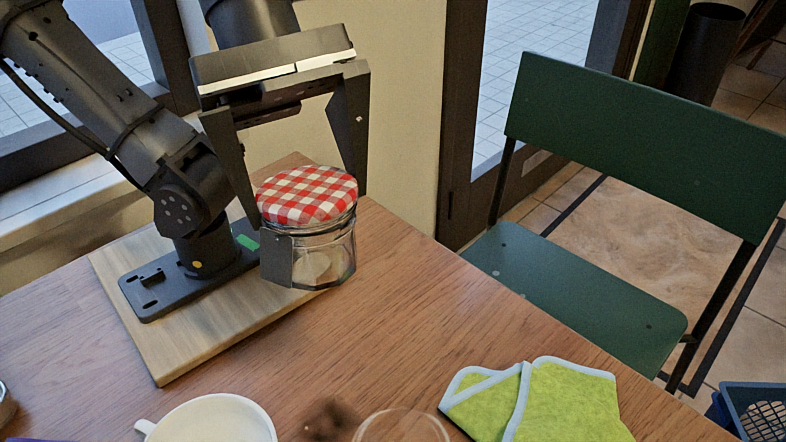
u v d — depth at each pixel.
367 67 0.343
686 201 0.847
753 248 0.794
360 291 0.589
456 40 1.171
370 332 0.546
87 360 0.524
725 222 0.810
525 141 1.004
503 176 1.069
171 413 0.419
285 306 0.556
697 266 1.630
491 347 0.530
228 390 0.497
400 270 0.612
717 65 2.015
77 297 0.587
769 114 2.331
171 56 0.817
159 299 0.550
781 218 1.798
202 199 0.489
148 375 0.510
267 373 0.511
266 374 0.510
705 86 2.071
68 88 0.461
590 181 1.975
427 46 1.128
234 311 0.550
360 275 0.607
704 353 1.391
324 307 0.572
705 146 0.800
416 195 1.365
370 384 0.500
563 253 1.045
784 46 2.890
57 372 0.514
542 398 0.454
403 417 0.475
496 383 0.476
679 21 2.209
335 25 0.340
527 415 0.444
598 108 0.897
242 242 0.614
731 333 1.443
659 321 0.915
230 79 0.319
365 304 0.574
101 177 0.753
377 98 1.090
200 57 0.315
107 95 0.470
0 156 0.709
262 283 0.579
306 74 0.327
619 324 0.912
